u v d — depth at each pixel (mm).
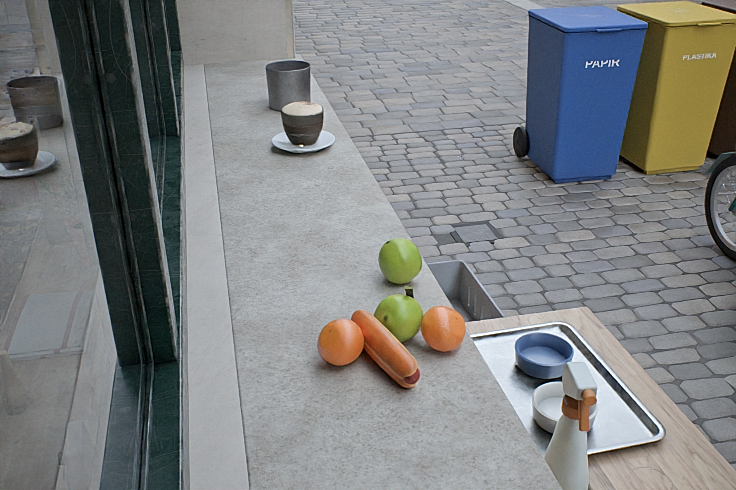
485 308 2235
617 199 4292
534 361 1407
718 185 3691
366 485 812
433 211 4178
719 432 2560
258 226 1384
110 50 737
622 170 4688
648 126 4467
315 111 1692
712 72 4346
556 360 1409
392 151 5034
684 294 3366
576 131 4344
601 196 4332
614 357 1436
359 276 1215
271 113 1992
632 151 4678
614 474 1166
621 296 3367
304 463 842
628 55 4173
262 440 876
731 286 3418
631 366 1410
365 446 865
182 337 959
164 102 1607
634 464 1184
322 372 990
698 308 3262
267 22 2466
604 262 3638
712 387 2780
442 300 1147
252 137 1824
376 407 926
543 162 4577
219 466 842
